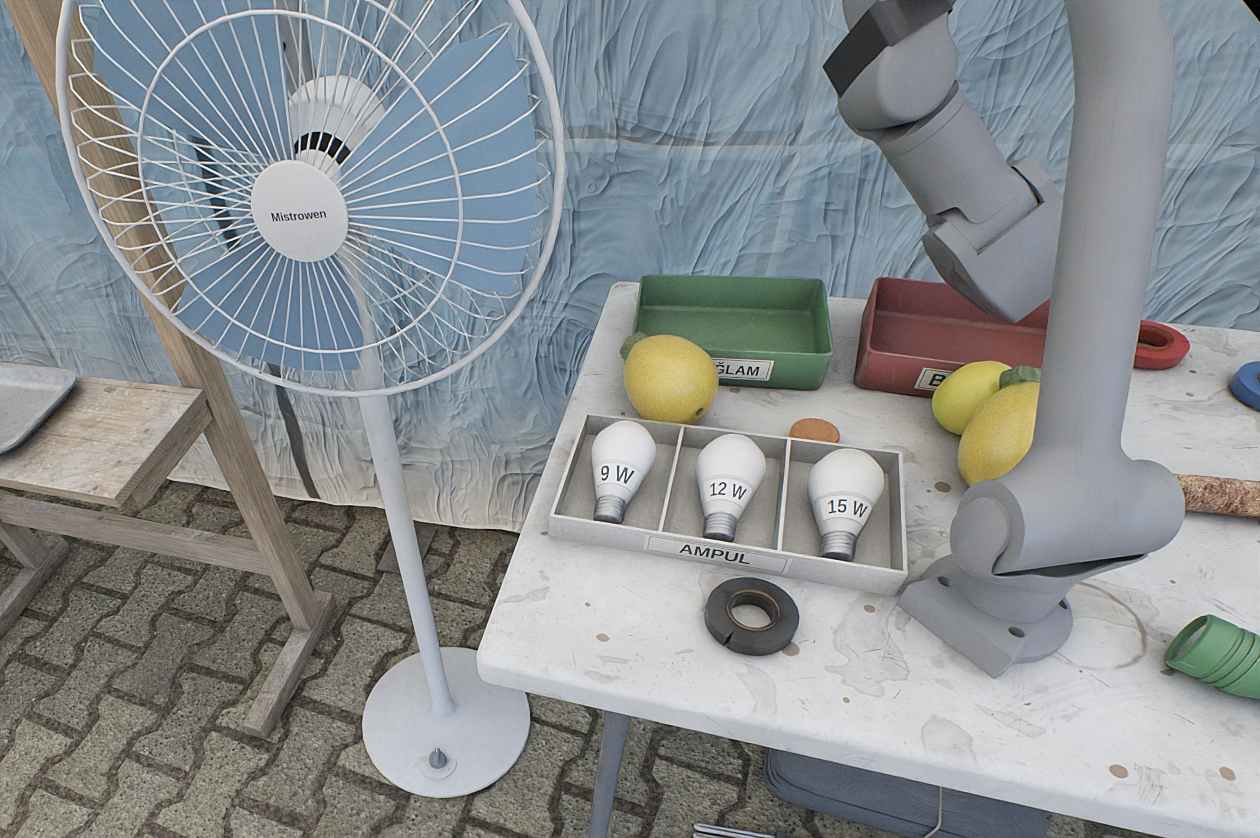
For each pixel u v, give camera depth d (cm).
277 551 132.0
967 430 61.6
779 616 56.8
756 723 54.1
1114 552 46.8
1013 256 62.1
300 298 63.2
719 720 55.1
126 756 144.2
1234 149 75.0
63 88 54.8
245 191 115.1
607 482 64.6
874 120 59.0
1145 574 57.0
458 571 162.8
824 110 83.4
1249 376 66.8
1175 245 82.7
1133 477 45.2
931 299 77.7
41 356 166.4
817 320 78.6
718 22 79.6
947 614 54.0
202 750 143.1
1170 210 80.6
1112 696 51.3
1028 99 77.5
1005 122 79.4
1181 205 79.9
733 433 68.2
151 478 97.3
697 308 85.0
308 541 174.0
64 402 105.3
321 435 157.4
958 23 74.3
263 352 68.7
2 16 107.7
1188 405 67.5
